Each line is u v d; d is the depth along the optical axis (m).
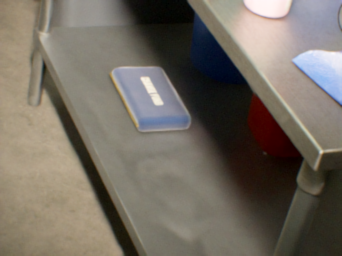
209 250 2.099
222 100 2.598
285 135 2.392
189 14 2.993
